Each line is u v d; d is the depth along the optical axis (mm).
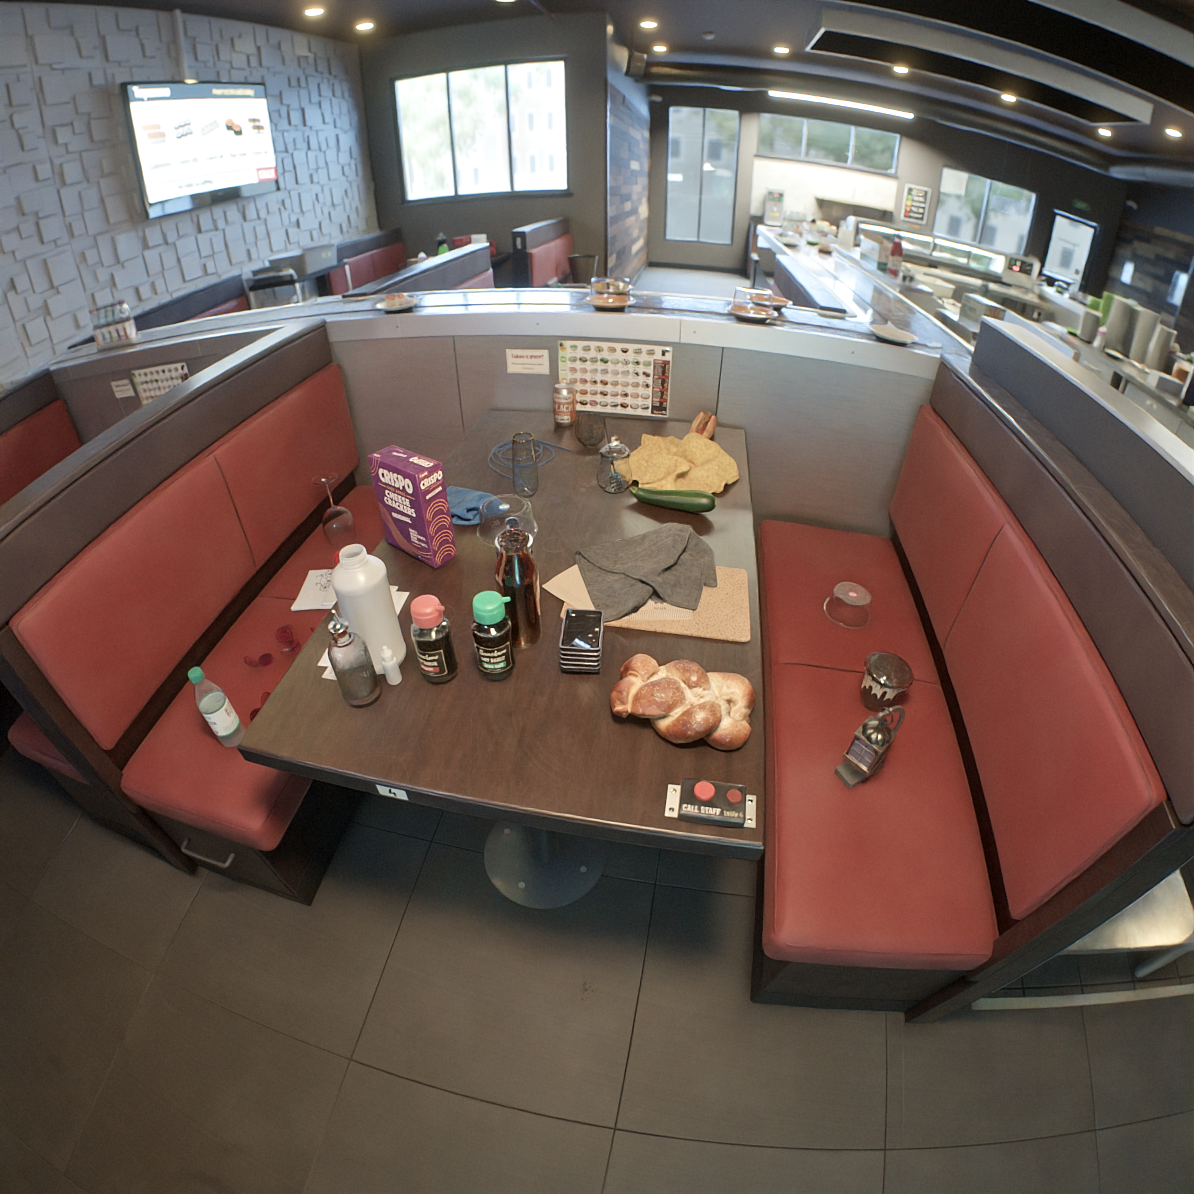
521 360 1662
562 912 1389
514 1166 956
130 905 1344
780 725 1232
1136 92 2121
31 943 1212
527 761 833
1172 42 1082
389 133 4313
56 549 919
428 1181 926
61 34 1438
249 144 2960
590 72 3720
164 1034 1101
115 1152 864
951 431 1307
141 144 2180
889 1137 931
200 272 3079
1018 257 3637
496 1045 1152
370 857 1498
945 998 978
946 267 3927
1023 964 803
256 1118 989
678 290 6902
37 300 2037
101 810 1398
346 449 1885
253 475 1448
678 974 1262
